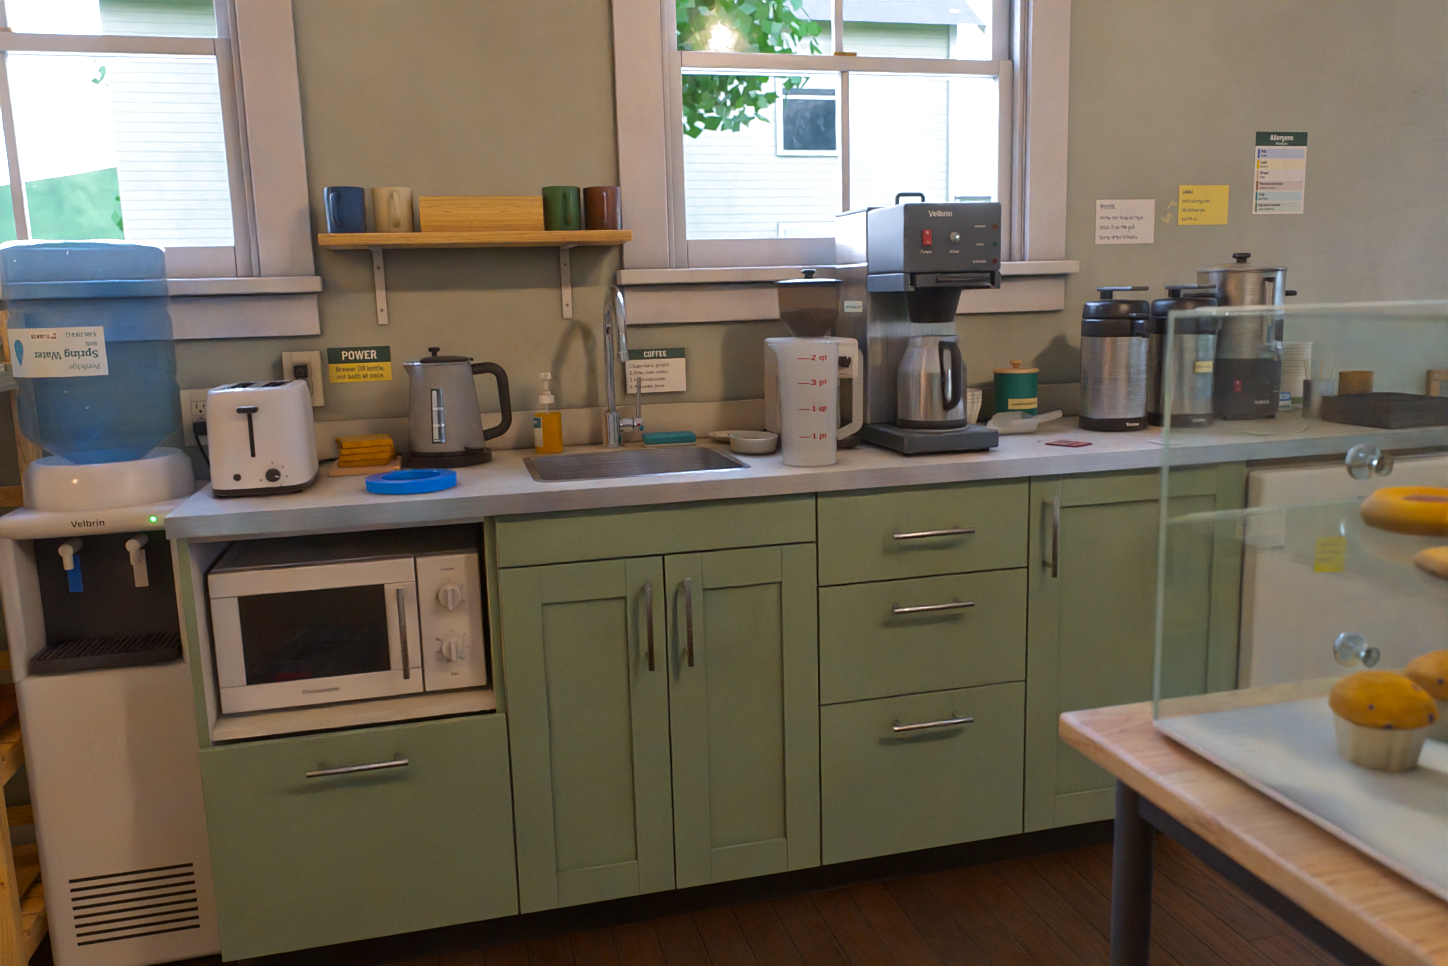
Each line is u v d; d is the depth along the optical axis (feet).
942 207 7.046
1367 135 9.687
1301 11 9.335
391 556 6.592
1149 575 7.594
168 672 6.605
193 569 6.103
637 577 6.644
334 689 6.523
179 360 7.561
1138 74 9.044
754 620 6.907
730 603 6.849
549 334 8.165
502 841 6.683
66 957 6.707
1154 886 7.537
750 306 8.450
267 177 7.466
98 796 6.612
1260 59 9.306
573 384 8.266
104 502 6.443
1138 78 9.050
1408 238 9.962
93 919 6.713
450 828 6.589
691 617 6.621
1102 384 8.223
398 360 7.923
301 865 6.398
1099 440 7.814
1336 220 9.740
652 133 8.067
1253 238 9.555
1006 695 7.421
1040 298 9.057
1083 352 8.360
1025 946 6.891
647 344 8.361
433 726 6.469
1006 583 7.290
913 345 7.445
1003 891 7.526
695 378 8.495
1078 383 9.276
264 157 7.443
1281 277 8.561
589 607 6.625
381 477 6.577
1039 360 9.214
